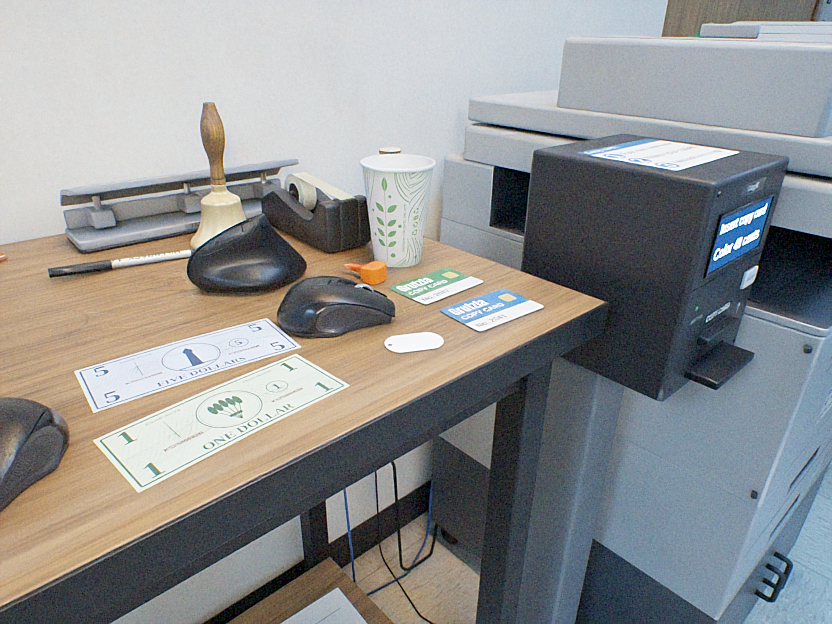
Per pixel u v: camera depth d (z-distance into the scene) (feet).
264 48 2.735
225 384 1.396
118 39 2.326
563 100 2.787
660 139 2.321
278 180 2.780
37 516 1.021
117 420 1.272
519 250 3.219
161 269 2.058
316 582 3.769
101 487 1.088
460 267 2.121
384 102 3.305
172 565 1.044
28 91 2.188
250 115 2.801
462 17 3.474
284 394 1.364
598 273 2.036
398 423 1.345
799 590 4.431
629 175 1.845
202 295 1.866
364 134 3.288
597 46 2.586
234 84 2.699
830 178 2.142
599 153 2.028
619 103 2.589
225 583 3.767
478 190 3.310
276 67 2.806
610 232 1.954
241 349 1.550
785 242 3.130
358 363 1.504
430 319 1.738
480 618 2.563
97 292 1.874
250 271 1.856
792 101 2.113
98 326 1.664
